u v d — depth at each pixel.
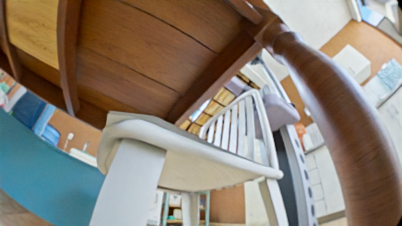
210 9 0.289
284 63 0.164
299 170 0.453
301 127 1.623
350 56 1.030
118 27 0.324
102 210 0.080
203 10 0.292
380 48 0.594
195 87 0.453
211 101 3.154
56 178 0.394
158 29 0.338
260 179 1.554
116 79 0.482
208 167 0.242
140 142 0.146
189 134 0.173
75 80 0.405
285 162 0.538
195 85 0.462
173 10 0.295
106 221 0.076
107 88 0.520
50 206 0.301
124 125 0.126
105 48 0.376
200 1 0.274
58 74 0.447
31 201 0.236
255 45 0.251
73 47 0.293
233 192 2.501
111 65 0.431
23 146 0.321
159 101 0.567
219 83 0.339
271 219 0.243
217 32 0.338
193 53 0.395
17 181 0.221
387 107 0.406
